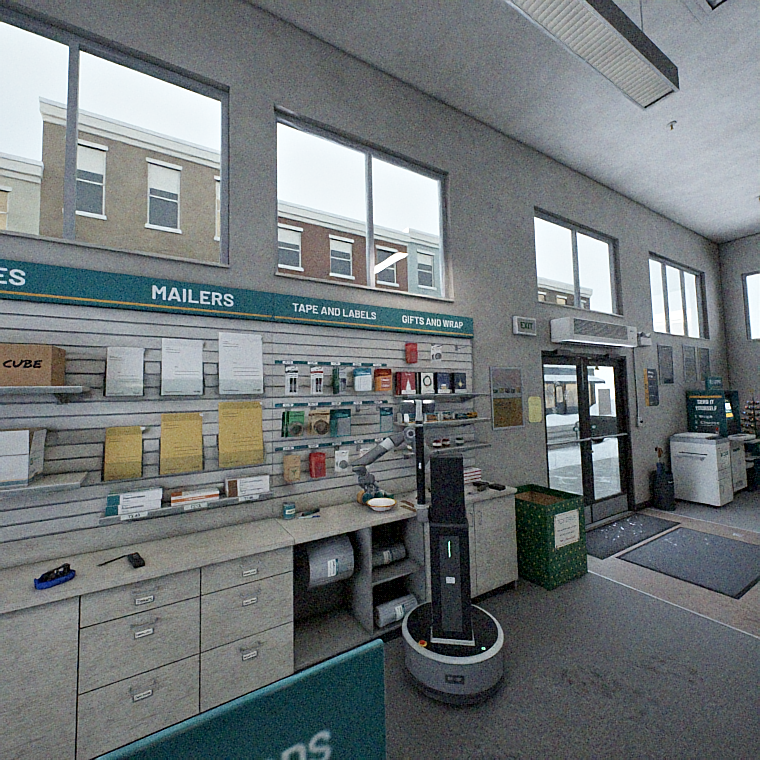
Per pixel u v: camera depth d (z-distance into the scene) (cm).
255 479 232.3
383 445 237.8
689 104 369.0
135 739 168.6
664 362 573.5
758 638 242.4
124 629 169.2
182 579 182.3
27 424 188.0
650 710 190.3
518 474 381.6
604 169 474.5
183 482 222.3
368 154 317.9
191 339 230.6
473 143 378.6
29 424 188.4
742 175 494.7
